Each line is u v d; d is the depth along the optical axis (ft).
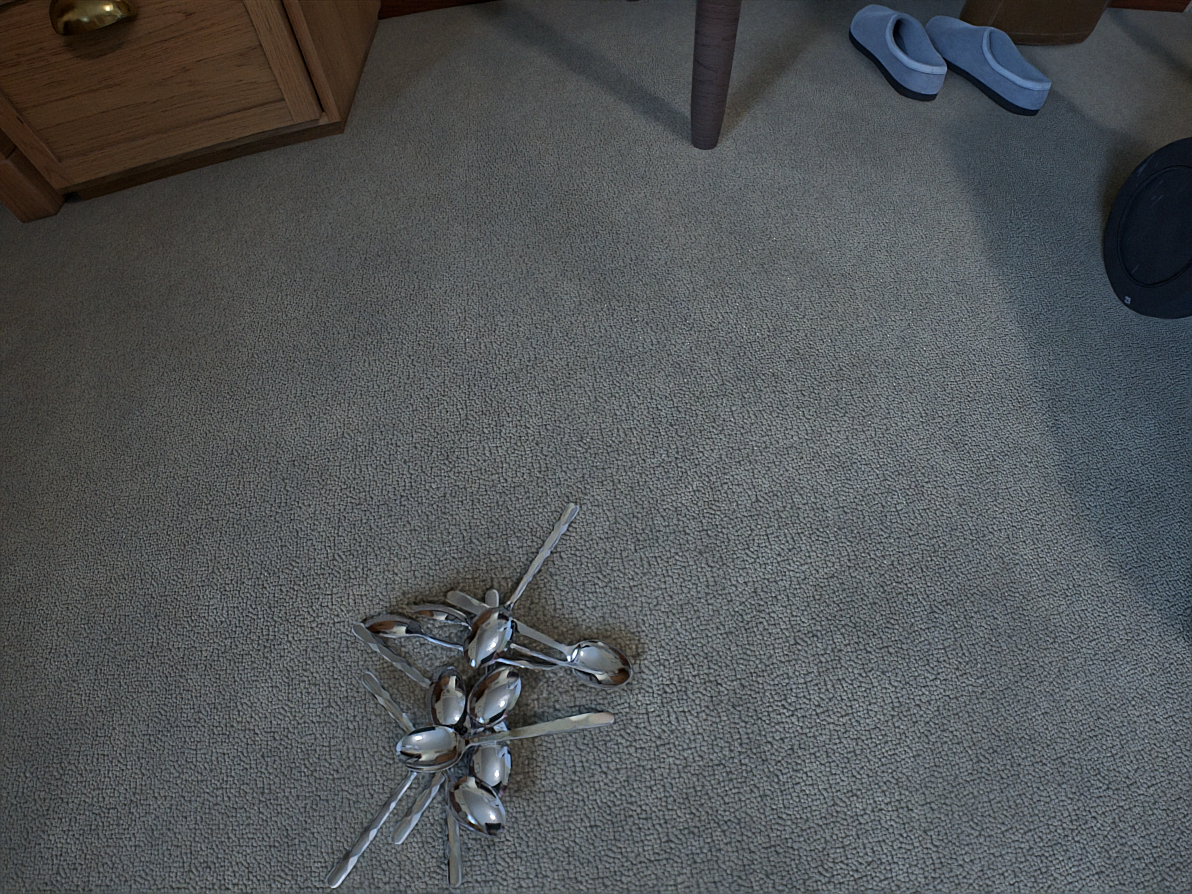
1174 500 1.407
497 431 1.576
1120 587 1.292
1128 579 1.301
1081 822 1.030
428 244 1.962
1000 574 1.333
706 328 1.738
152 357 1.763
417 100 2.494
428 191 2.118
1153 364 1.658
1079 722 1.137
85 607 1.325
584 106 2.395
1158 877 0.961
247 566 1.391
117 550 1.410
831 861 1.042
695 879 1.040
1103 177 2.202
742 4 3.019
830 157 2.188
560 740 1.189
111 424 1.628
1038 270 1.874
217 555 1.405
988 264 1.883
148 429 1.613
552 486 1.491
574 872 1.053
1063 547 1.357
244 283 1.915
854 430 1.552
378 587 1.365
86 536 1.431
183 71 1.871
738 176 2.116
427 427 1.588
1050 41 2.842
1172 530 1.361
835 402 1.599
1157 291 1.587
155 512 1.469
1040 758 1.107
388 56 2.779
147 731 1.172
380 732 1.196
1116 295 1.819
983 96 2.524
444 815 1.110
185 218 2.151
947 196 2.076
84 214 2.250
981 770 1.108
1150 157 1.597
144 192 2.291
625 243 1.931
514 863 1.062
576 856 1.069
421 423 1.595
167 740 1.165
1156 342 1.707
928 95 2.408
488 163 2.194
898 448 1.521
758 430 1.559
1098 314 1.770
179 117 2.022
